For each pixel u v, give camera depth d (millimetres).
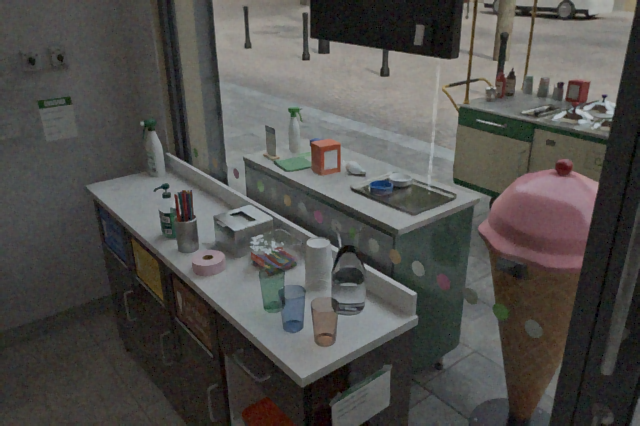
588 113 3390
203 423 2098
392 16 1303
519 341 2041
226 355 1783
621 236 1090
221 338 1721
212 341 1790
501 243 1876
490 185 3783
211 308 1720
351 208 2290
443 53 1216
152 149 2511
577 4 17116
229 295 1657
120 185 2480
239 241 1843
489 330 3008
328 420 1461
